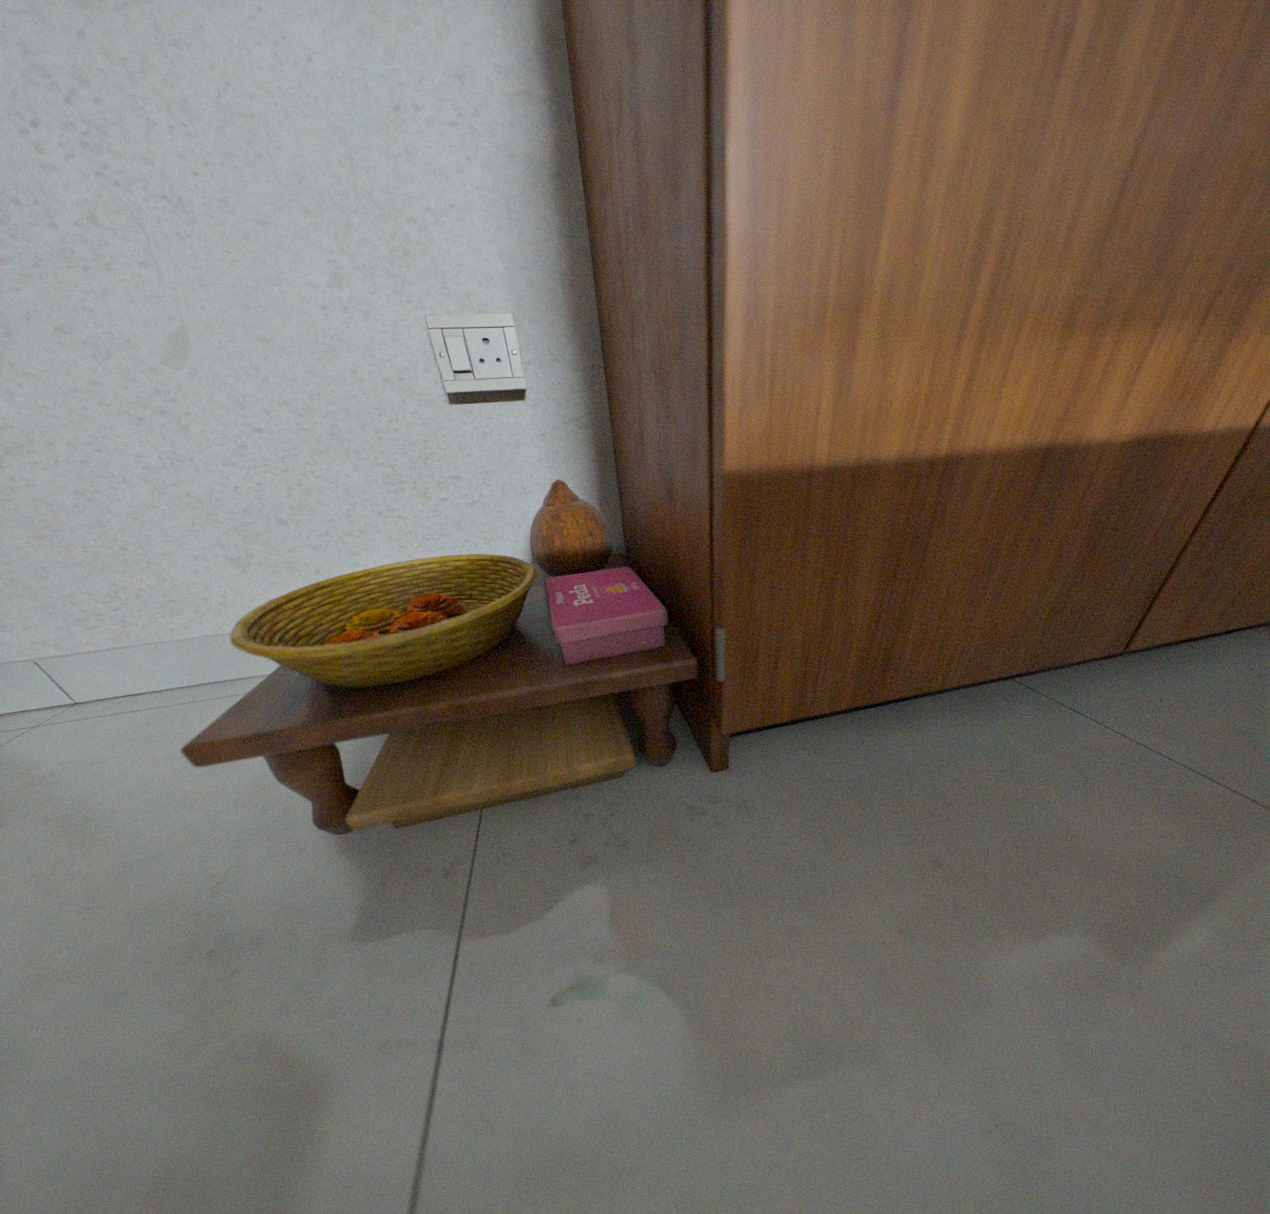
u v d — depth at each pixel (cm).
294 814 36.5
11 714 55.5
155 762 44.3
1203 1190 16.1
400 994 23.8
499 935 26.3
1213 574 37.1
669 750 37.6
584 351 51.9
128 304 41.5
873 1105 18.7
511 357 48.0
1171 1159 16.9
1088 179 20.1
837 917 25.9
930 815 32.1
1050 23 17.1
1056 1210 16.0
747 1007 22.2
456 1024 22.4
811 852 30.0
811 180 17.7
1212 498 32.8
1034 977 22.5
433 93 39.5
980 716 42.2
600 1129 18.6
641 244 28.8
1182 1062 19.3
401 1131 19.0
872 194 18.4
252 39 35.9
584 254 47.5
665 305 26.3
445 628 27.2
